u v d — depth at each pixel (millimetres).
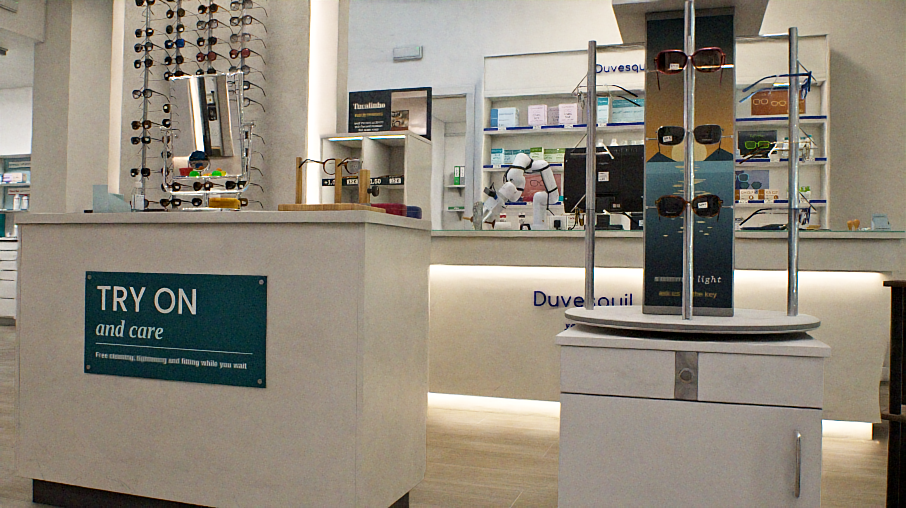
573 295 3597
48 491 2232
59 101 6272
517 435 3283
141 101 3988
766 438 1439
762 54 4956
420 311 2256
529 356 3661
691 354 1485
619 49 5256
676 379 1494
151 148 3961
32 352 2207
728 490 1459
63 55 6267
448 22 5915
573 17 5602
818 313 3255
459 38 5884
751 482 1446
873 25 4954
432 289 3824
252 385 1958
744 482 1450
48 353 2187
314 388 1905
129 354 2086
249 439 1964
